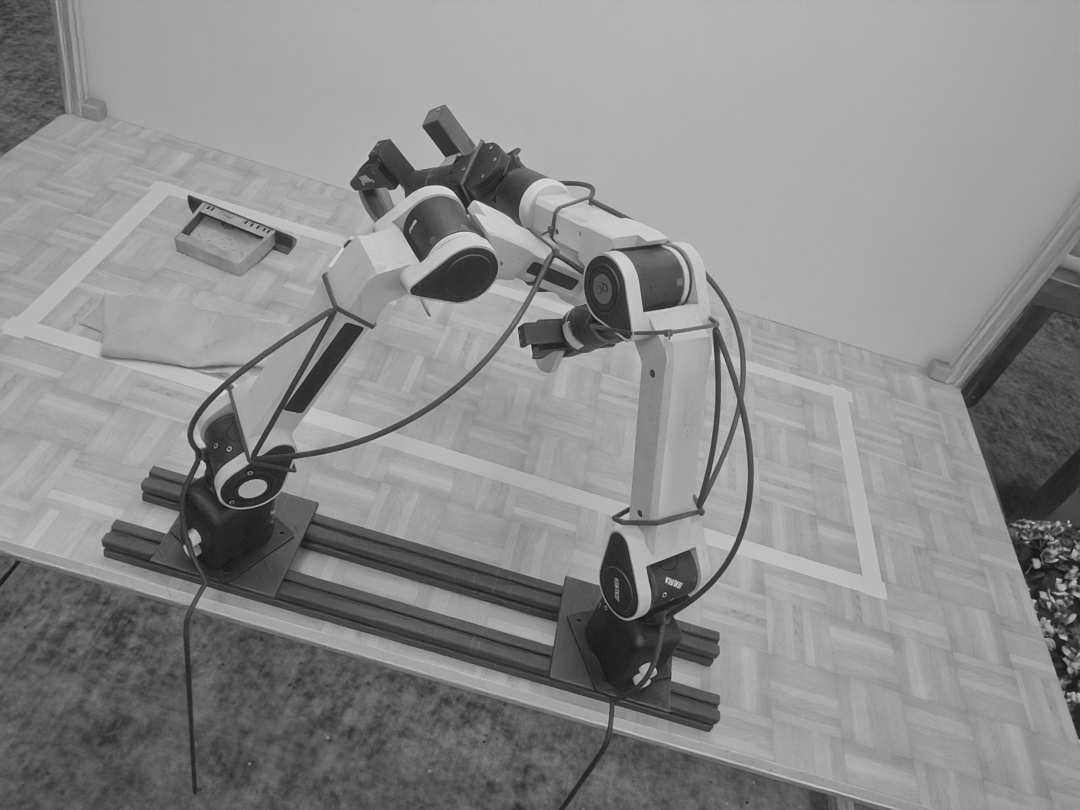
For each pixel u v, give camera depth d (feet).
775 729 3.010
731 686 3.094
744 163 4.353
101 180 4.363
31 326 3.529
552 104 4.323
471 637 2.888
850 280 4.682
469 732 5.147
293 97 4.538
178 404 3.420
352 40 4.284
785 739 2.991
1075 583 4.715
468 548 3.254
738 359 4.580
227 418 2.627
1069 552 4.921
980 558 3.908
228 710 4.896
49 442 3.142
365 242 2.343
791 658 3.248
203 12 4.320
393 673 5.302
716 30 3.961
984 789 3.038
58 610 5.077
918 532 3.934
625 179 4.521
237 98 4.597
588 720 3.008
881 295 4.710
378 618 2.836
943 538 3.945
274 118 4.637
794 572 3.569
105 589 5.243
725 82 4.107
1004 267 4.480
